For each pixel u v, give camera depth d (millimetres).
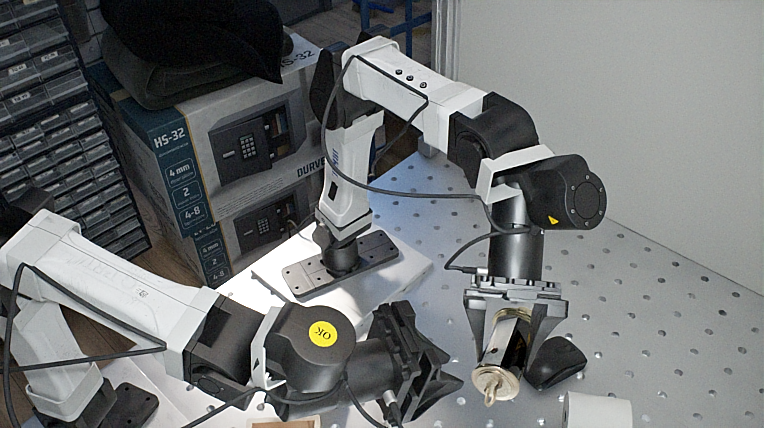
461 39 1279
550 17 1115
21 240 591
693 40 967
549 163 653
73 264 596
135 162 1854
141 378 1011
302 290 1117
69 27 1557
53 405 774
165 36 1510
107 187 1833
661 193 1140
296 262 1164
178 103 1680
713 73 971
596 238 1215
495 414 961
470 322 704
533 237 691
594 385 991
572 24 1093
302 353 539
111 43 1723
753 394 972
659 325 1068
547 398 978
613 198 1219
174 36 1527
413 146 2125
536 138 710
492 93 715
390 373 630
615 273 1152
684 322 1071
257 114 1777
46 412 796
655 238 1199
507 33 1195
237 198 1886
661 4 972
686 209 1122
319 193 2147
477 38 1250
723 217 1080
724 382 988
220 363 583
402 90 747
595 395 915
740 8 900
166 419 959
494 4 1182
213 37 1544
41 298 613
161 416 962
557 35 1124
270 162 1894
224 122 1722
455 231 1240
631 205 1198
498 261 695
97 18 2649
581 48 1104
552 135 1243
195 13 1498
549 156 669
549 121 1231
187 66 1645
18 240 594
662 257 1176
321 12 3477
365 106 866
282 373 571
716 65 962
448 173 1365
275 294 1156
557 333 1063
